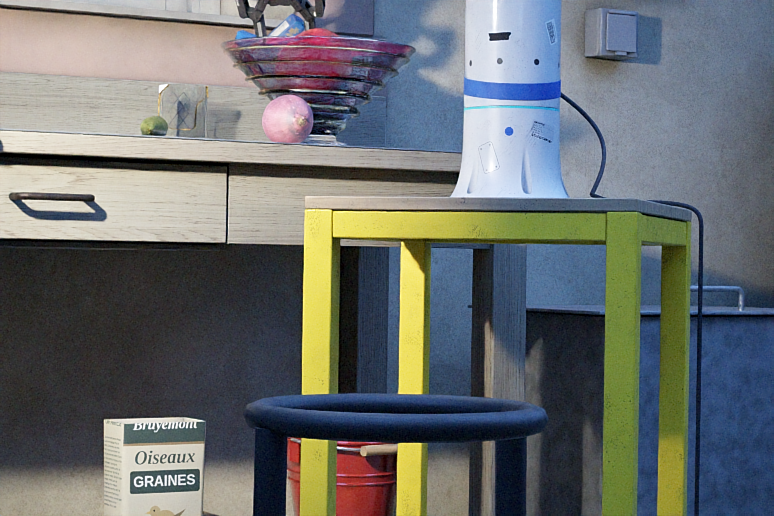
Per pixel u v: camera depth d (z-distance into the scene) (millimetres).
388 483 2931
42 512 3023
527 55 2457
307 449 2357
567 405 3079
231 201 2664
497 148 2458
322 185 2735
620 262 2247
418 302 2749
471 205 2299
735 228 3723
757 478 3141
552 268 3508
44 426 3024
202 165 2639
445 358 3394
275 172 2698
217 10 3479
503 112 2457
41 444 3022
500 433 1212
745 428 3128
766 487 3151
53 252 3030
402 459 2754
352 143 3273
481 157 2468
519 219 2284
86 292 3058
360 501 2908
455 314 3404
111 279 3079
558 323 3104
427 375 2771
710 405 3091
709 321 3089
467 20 2501
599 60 3558
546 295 3502
